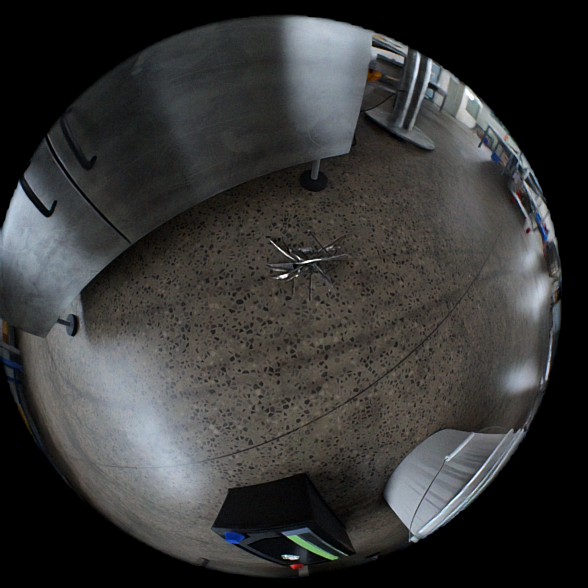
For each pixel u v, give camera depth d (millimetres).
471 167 642
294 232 443
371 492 268
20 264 75
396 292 405
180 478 288
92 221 189
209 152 226
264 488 271
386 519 203
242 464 312
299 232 443
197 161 230
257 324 392
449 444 211
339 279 413
